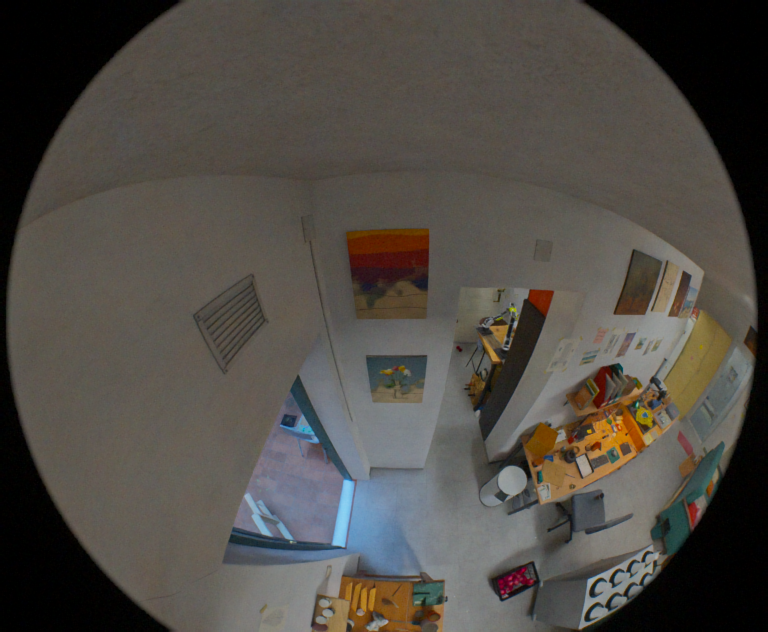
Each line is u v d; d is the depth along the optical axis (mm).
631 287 714
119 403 111
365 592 563
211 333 315
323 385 1080
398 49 62
